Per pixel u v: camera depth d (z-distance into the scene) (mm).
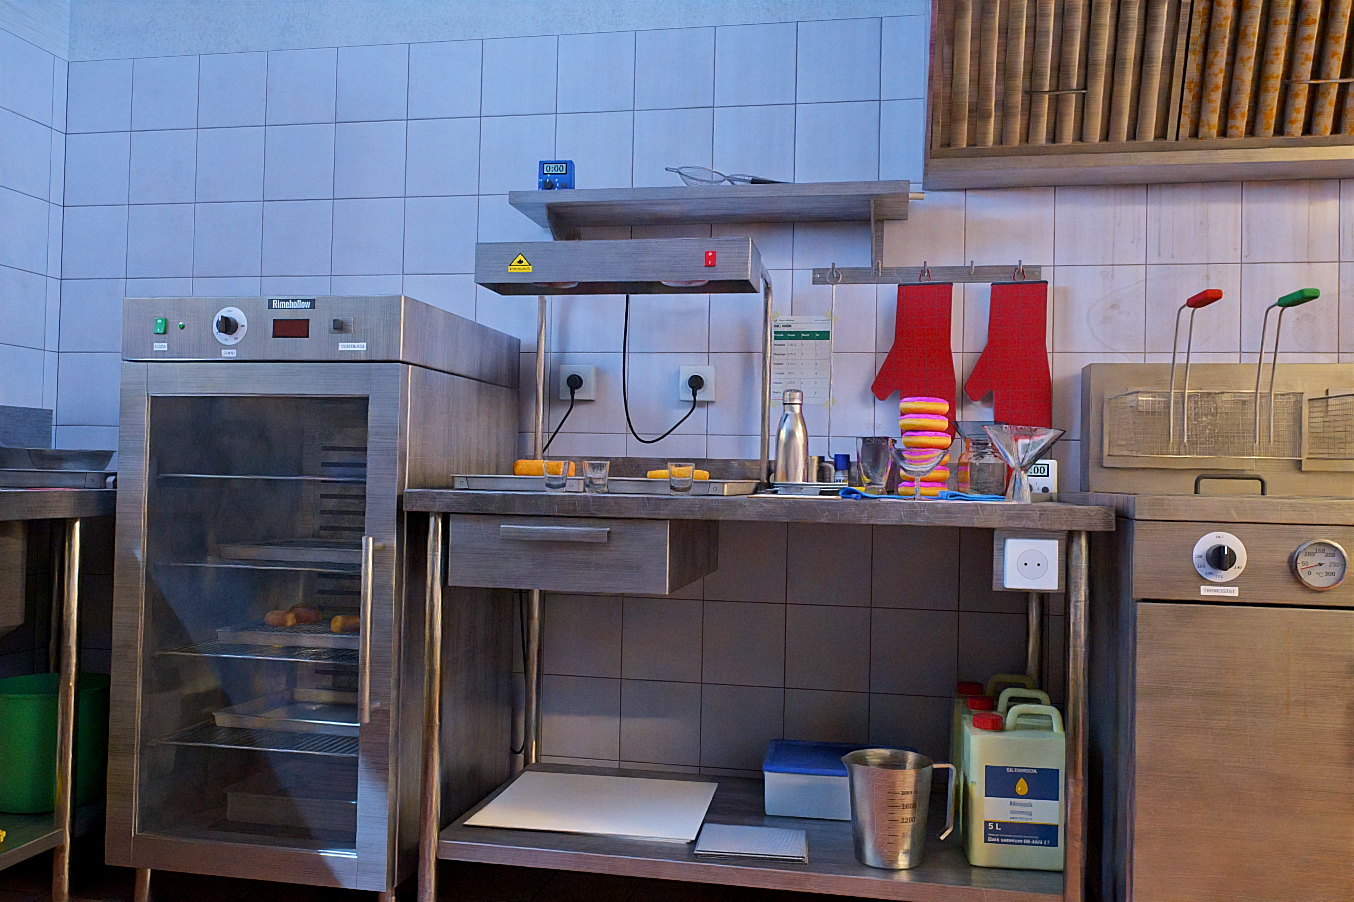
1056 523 1867
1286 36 2321
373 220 2891
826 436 2660
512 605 2757
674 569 2085
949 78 2470
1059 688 2545
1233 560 1756
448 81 2862
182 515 2368
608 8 2791
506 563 2065
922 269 2595
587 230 2782
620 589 2023
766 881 1992
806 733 2650
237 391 2179
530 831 2173
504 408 2676
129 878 2475
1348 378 2320
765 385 2628
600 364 2767
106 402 3025
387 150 2889
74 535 2236
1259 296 2486
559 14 2814
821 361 2664
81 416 3038
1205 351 2505
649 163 2757
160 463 2294
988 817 2023
